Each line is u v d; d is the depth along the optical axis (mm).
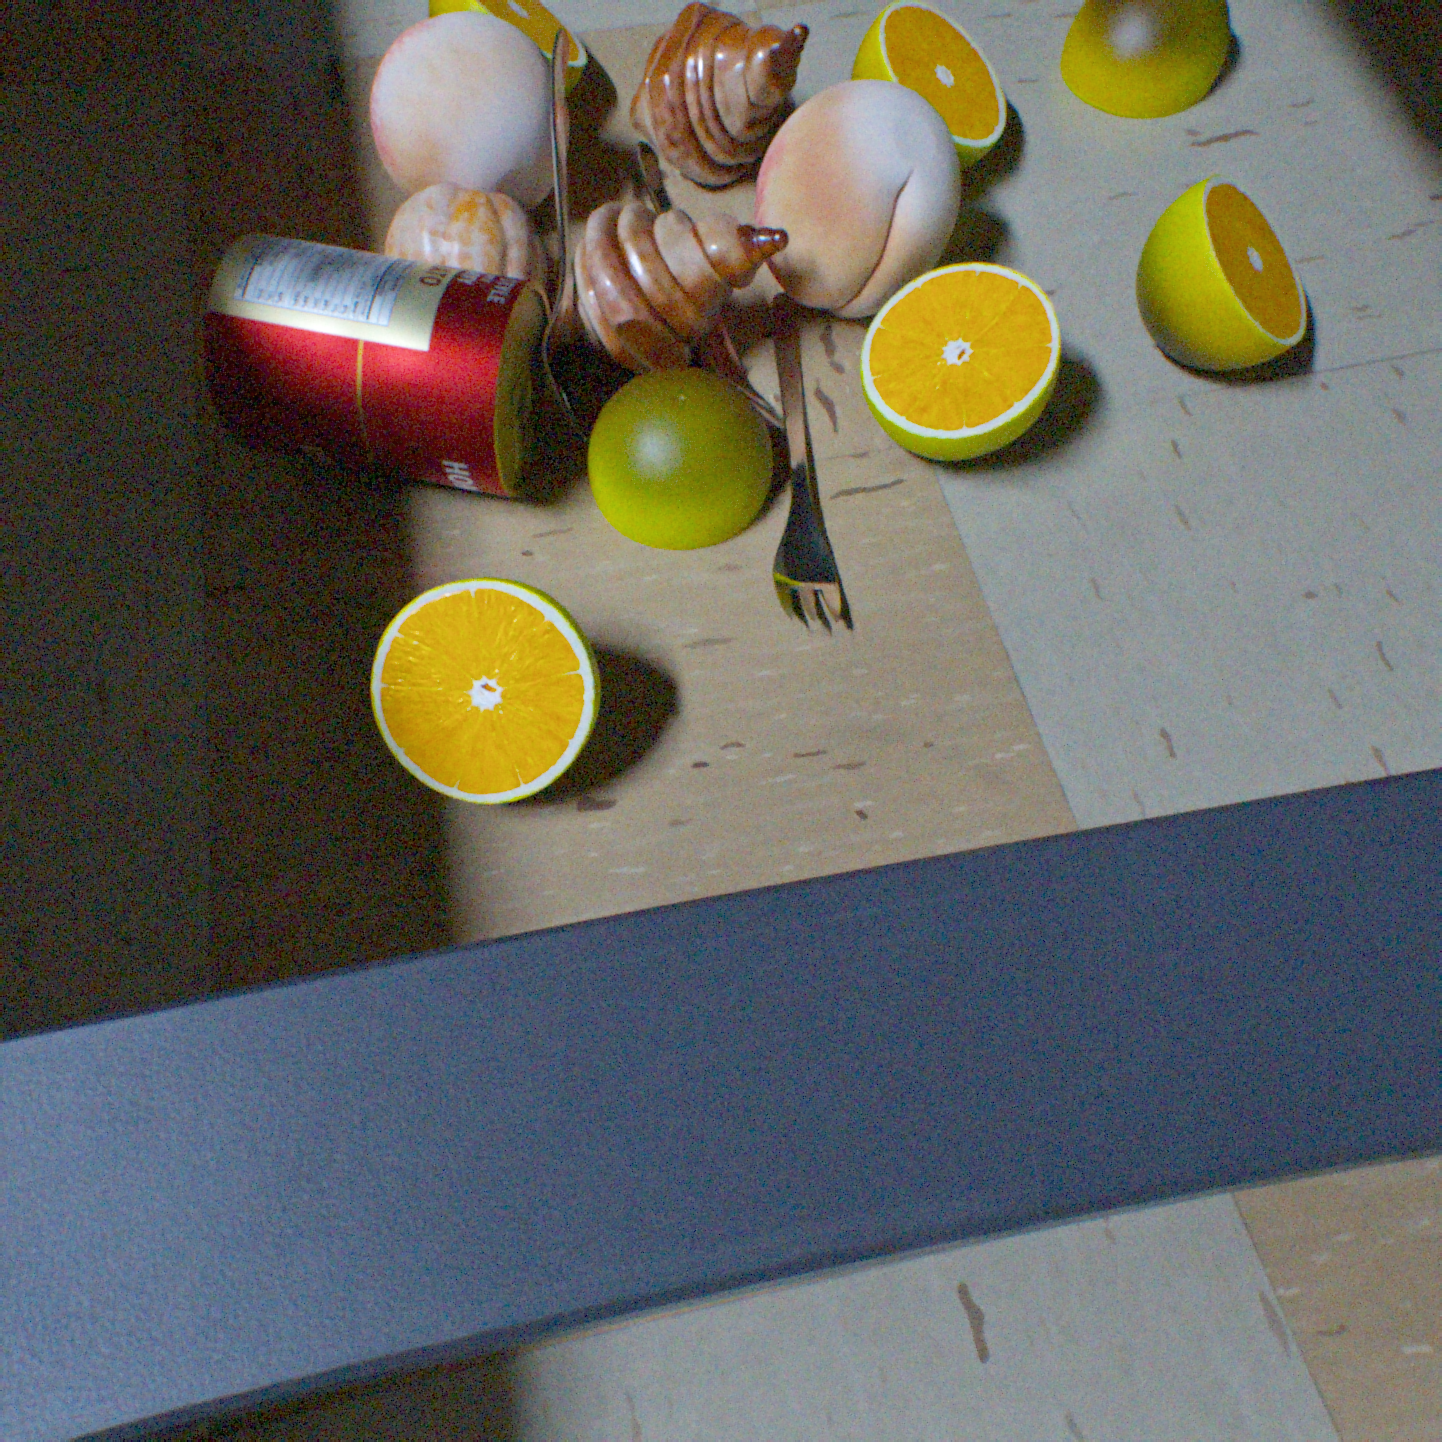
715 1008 155
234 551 465
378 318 416
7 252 541
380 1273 140
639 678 439
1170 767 422
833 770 421
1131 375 511
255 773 419
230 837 407
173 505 475
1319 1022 155
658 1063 152
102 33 614
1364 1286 345
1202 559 465
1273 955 159
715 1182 145
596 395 506
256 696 434
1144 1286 344
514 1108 149
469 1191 144
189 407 500
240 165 571
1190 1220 352
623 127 588
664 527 454
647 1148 147
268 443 451
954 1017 155
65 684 436
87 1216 143
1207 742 427
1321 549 468
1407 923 161
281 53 611
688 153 540
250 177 567
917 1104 149
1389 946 160
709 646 446
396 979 157
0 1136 148
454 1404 329
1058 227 555
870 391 462
